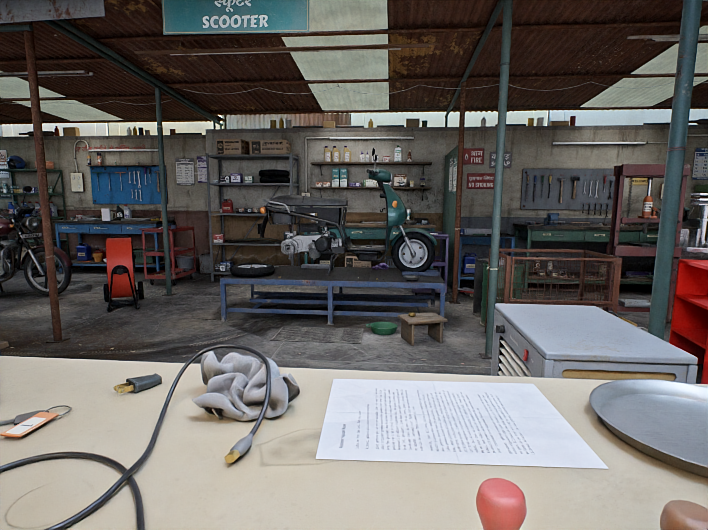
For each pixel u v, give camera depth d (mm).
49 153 7220
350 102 5836
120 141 7081
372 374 578
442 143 6151
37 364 605
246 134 6383
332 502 330
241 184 6017
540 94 5430
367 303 4336
